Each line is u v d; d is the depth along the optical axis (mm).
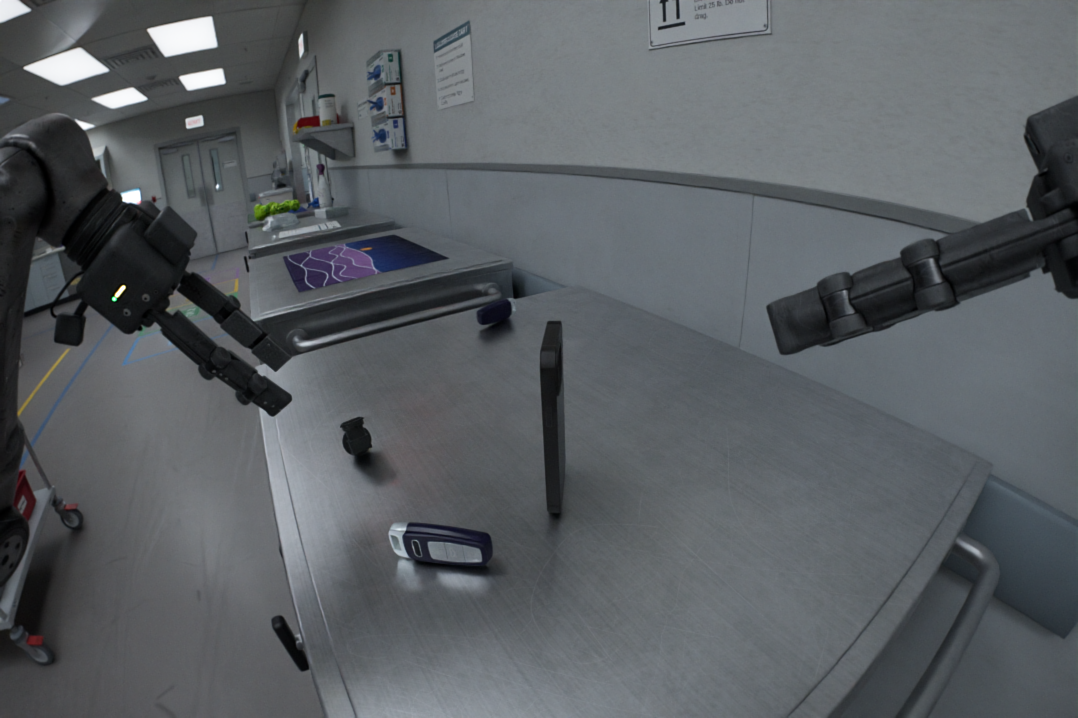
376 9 1870
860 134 513
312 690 1153
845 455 456
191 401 2747
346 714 251
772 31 560
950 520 356
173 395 2831
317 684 269
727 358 676
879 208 521
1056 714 350
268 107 7377
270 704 1092
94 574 1417
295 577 353
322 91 3319
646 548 373
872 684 658
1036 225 126
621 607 323
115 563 1491
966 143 403
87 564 1456
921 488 395
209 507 1853
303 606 327
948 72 389
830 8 478
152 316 304
